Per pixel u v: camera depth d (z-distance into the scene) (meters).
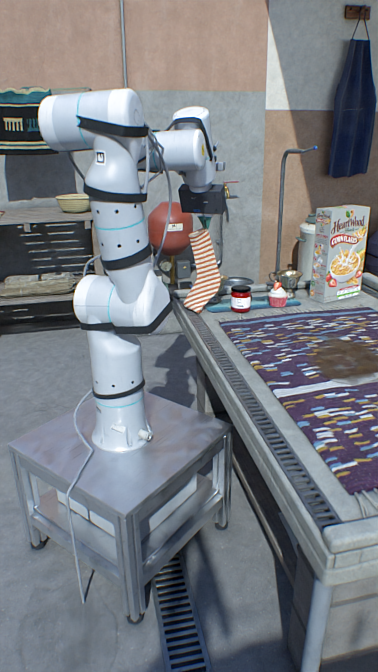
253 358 1.229
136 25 2.544
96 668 1.025
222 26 2.635
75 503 1.251
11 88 2.307
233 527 1.412
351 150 2.991
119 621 1.132
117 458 1.151
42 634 1.100
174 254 2.820
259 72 2.768
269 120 2.885
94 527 1.216
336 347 1.282
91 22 2.493
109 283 1.059
